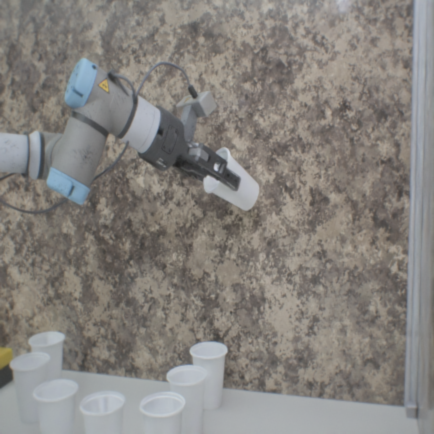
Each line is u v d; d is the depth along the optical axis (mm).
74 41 1089
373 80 953
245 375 1070
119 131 838
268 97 1003
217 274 1063
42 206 1146
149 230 1090
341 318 1010
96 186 1110
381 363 1000
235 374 1075
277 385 1055
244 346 1064
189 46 1030
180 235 1074
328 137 983
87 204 1119
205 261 1066
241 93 1015
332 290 1009
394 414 973
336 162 984
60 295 1157
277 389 1056
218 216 1050
